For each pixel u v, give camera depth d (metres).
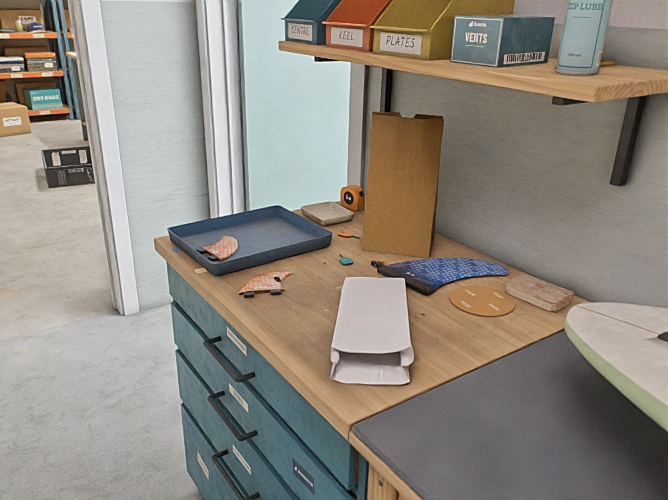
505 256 1.330
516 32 0.956
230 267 1.239
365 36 1.172
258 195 2.690
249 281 1.205
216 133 2.523
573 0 0.854
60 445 1.905
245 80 2.466
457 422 0.827
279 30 2.473
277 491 1.140
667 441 0.802
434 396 0.880
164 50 2.381
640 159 1.033
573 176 1.147
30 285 2.919
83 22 2.180
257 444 1.176
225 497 1.431
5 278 2.984
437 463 0.754
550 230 1.216
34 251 3.295
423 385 0.904
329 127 2.776
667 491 0.721
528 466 0.753
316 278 1.236
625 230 1.083
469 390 0.895
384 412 0.843
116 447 1.900
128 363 2.326
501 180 1.294
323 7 1.439
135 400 2.118
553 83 0.829
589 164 1.114
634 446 0.792
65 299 2.795
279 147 2.664
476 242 1.394
